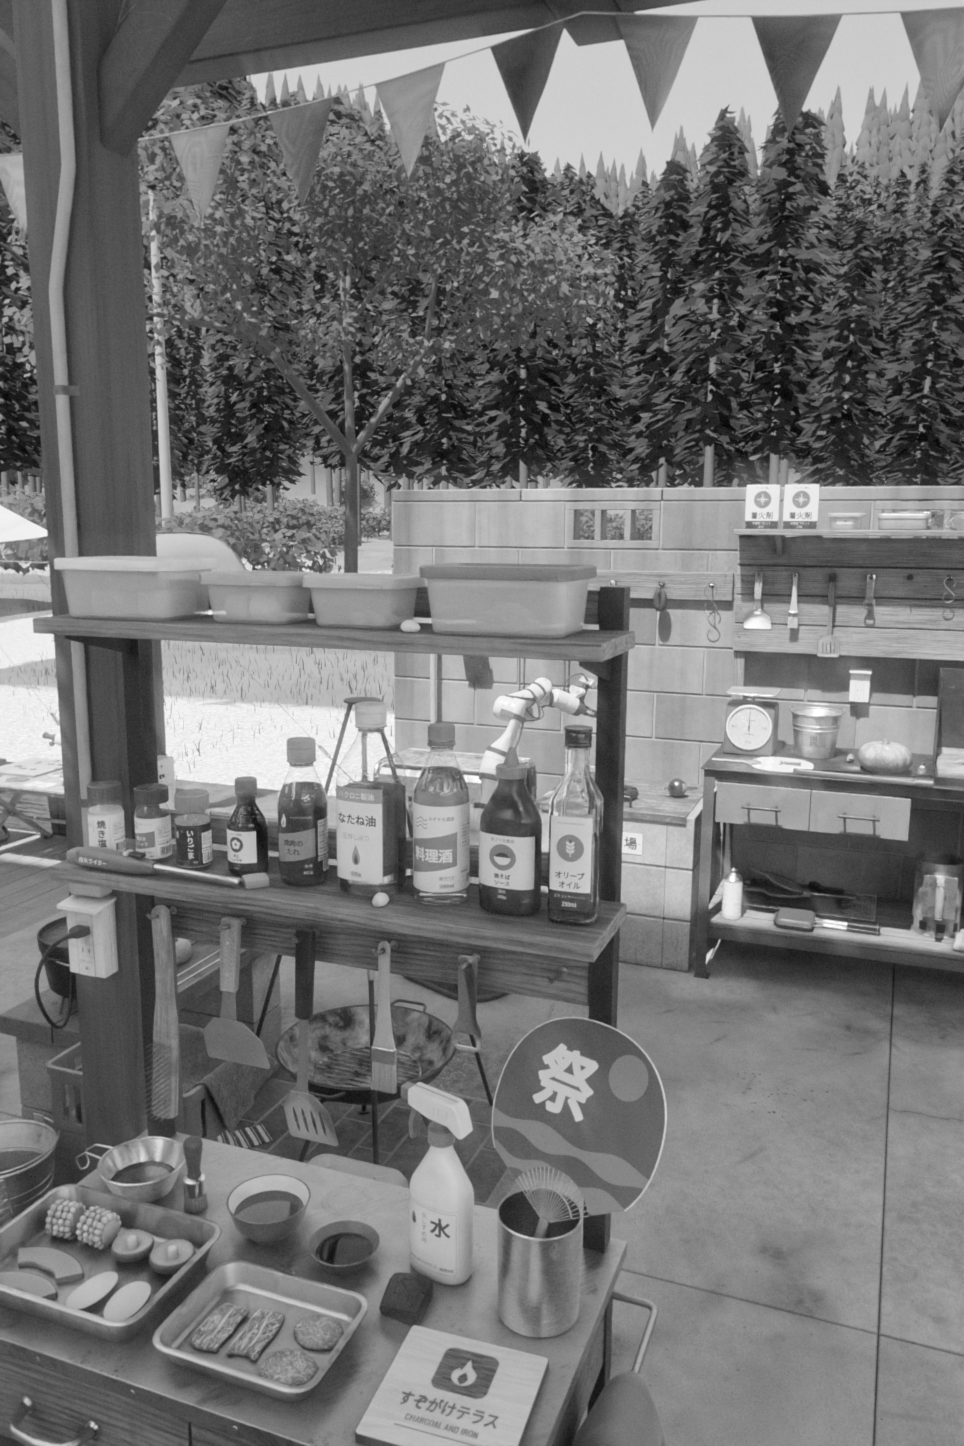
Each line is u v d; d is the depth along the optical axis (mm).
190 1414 1182
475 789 4322
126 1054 1797
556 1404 1182
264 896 1349
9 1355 1273
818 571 4164
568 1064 1363
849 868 4385
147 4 1499
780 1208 2704
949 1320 2325
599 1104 1322
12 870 5270
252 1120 3071
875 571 4091
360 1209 1516
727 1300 2382
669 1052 3503
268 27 2231
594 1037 1355
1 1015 2672
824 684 4300
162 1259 1384
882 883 4348
